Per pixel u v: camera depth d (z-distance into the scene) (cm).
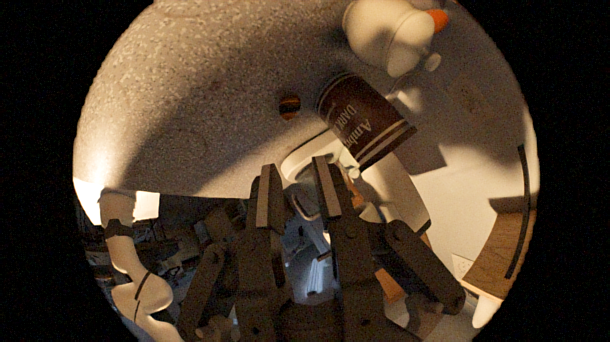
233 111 11.2
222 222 231.3
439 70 12.4
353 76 13.1
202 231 231.9
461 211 22.7
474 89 7.0
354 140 14.5
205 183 18.4
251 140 17.1
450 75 10.7
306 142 27.8
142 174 7.6
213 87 7.6
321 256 30.2
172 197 122.1
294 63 9.7
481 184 13.7
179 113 7.2
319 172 5.9
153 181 9.7
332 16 5.6
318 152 26.2
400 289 43.0
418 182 41.3
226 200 245.2
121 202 13.2
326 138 26.1
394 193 22.2
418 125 28.6
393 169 23.0
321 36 7.6
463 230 22.3
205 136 11.4
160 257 64.9
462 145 16.9
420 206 20.7
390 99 28.9
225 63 6.4
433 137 25.4
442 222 33.5
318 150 26.0
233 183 24.8
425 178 36.4
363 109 12.5
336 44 9.0
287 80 11.3
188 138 9.9
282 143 22.8
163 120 6.4
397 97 29.7
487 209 12.0
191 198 157.1
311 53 9.3
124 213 13.5
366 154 14.0
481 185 13.7
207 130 10.9
